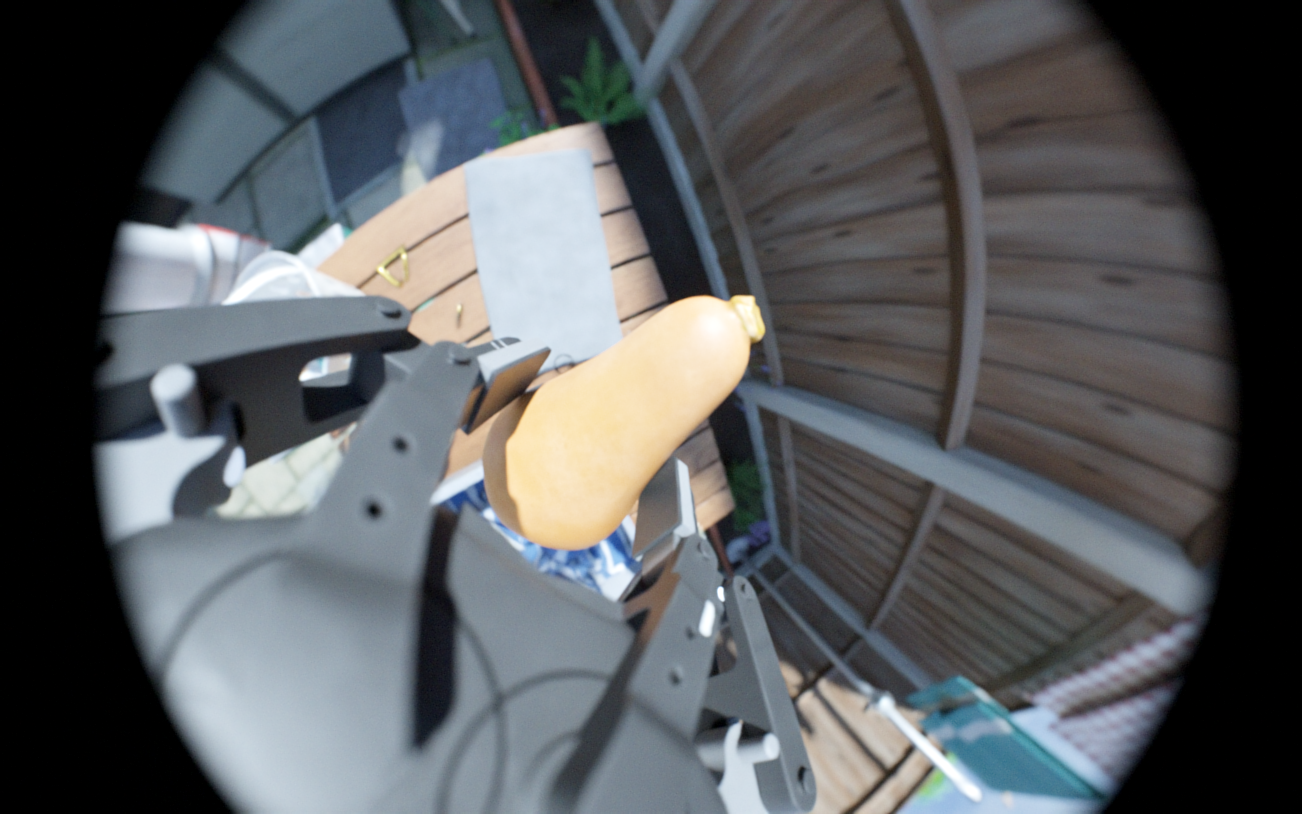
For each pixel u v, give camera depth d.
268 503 0.458
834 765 0.575
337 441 0.644
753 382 1.149
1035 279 0.180
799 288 0.719
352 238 0.175
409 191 0.558
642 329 0.074
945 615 0.550
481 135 0.597
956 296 0.325
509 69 0.524
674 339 0.066
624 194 0.315
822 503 1.100
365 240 0.186
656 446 0.076
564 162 0.267
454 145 0.568
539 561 0.351
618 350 0.076
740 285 0.952
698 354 0.065
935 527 0.553
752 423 1.340
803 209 0.555
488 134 0.607
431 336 0.265
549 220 0.286
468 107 0.527
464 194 0.230
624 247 0.339
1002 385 0.301
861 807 0.347
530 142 0.240
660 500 0.088
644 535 0.081
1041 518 0.227
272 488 0.471
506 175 0.242
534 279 0.303
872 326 0.558
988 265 0.249
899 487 0.657
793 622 1.320
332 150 0.323
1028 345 0.230
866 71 0.220
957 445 0.429
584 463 0.074
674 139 0.762
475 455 0.330
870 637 0.993
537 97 0.554
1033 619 0.237
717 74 0.459
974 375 0.349
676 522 0.072
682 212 0.940
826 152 0.407
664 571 0.056
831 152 0.398
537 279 0.304
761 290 0.853
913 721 0.555
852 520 0.934
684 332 0.066
